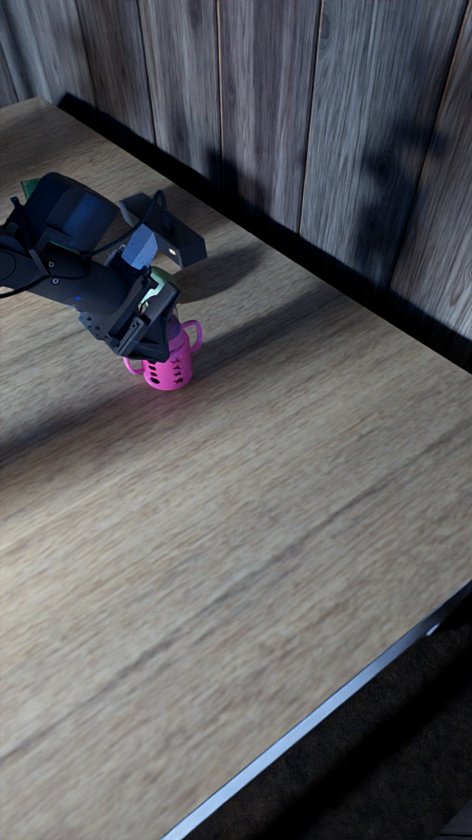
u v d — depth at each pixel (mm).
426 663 1346
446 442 775
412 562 682
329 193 949
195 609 656
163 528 712
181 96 1084
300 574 676
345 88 814
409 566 680
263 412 809
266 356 869
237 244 1018
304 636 637
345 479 746
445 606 1191
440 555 687
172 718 594
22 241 589
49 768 572
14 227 596
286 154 972
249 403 819
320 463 760
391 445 774
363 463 759
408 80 740
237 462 763
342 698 1098
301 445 777
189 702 602
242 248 1011
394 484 741
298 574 676
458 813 1162
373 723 1278
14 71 1518
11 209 1085
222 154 1103
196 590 668
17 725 594
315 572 677
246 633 640
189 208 1078
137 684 613
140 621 650
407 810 1189
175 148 1192
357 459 763
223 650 630
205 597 663
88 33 1182
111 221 613
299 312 920
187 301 939
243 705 600
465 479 743
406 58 725
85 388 840
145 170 1149
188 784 562
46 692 611
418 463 758
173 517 720
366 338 885
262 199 1083
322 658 624
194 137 1126
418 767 1230
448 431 785
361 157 862
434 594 661
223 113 1029
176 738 584
